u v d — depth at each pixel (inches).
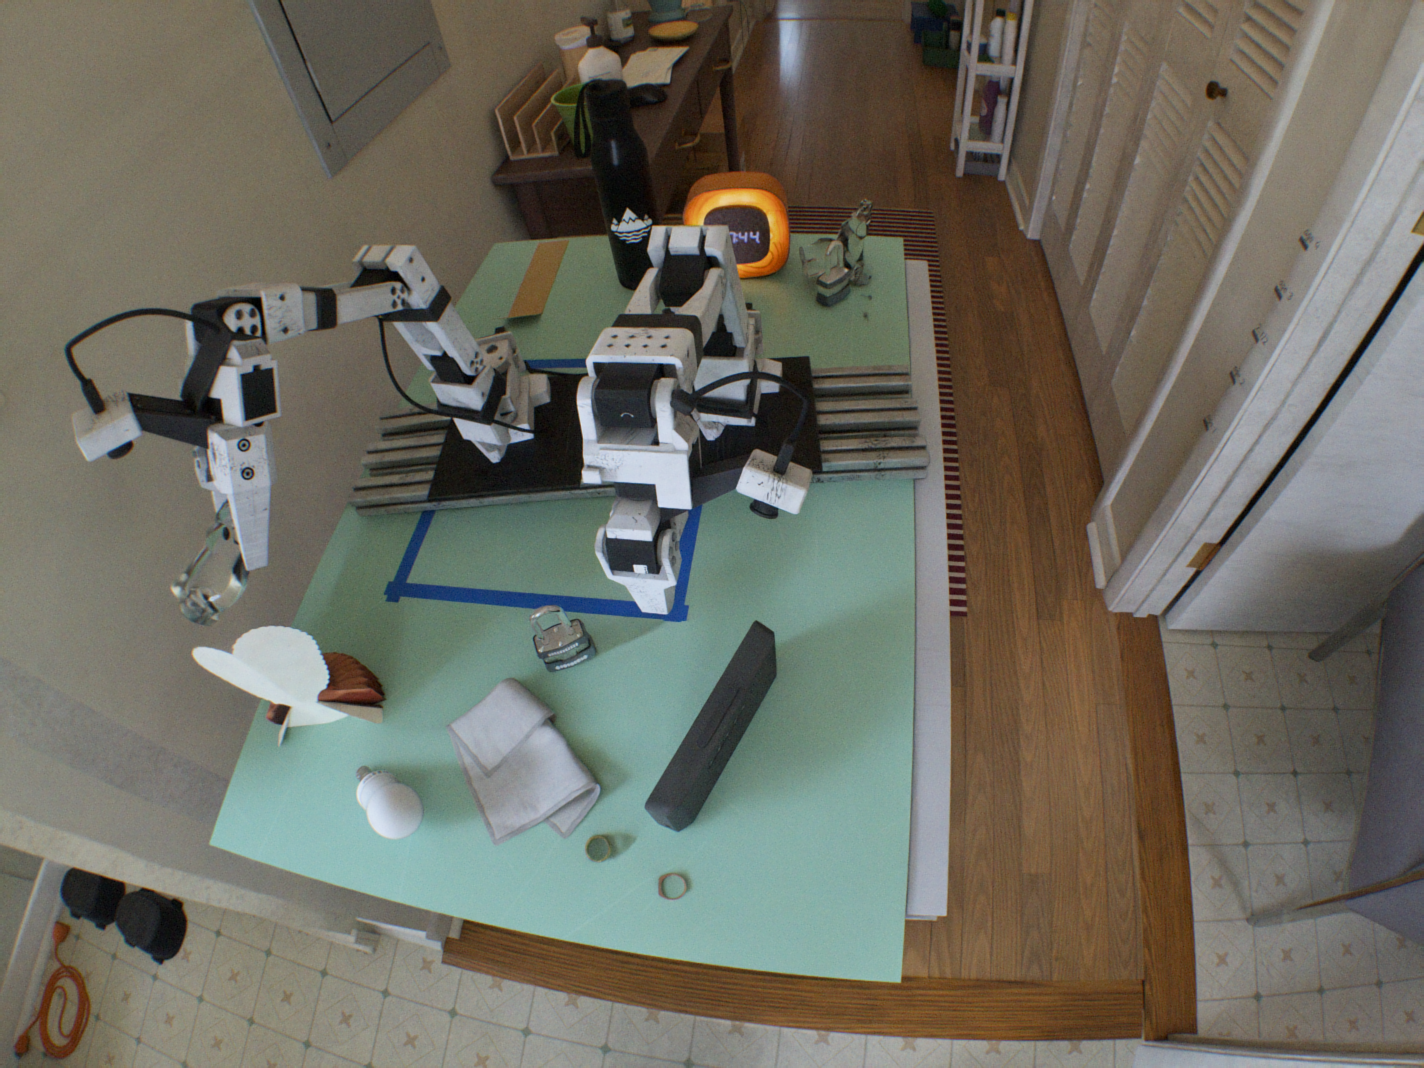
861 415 27.03
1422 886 27.41
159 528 23.83
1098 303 68.00
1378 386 31.52
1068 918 45.97
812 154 106.28
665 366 14.75
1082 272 72.87
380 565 26.45
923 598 24.08
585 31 48.53
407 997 45.81
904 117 113.35
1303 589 49.55
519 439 27.30
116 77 17.64
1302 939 42.23
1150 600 55.68
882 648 23.07
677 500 15.29
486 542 26.61
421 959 47.40
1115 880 46.98
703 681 22.93
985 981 44.26
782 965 18.10
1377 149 22.78
